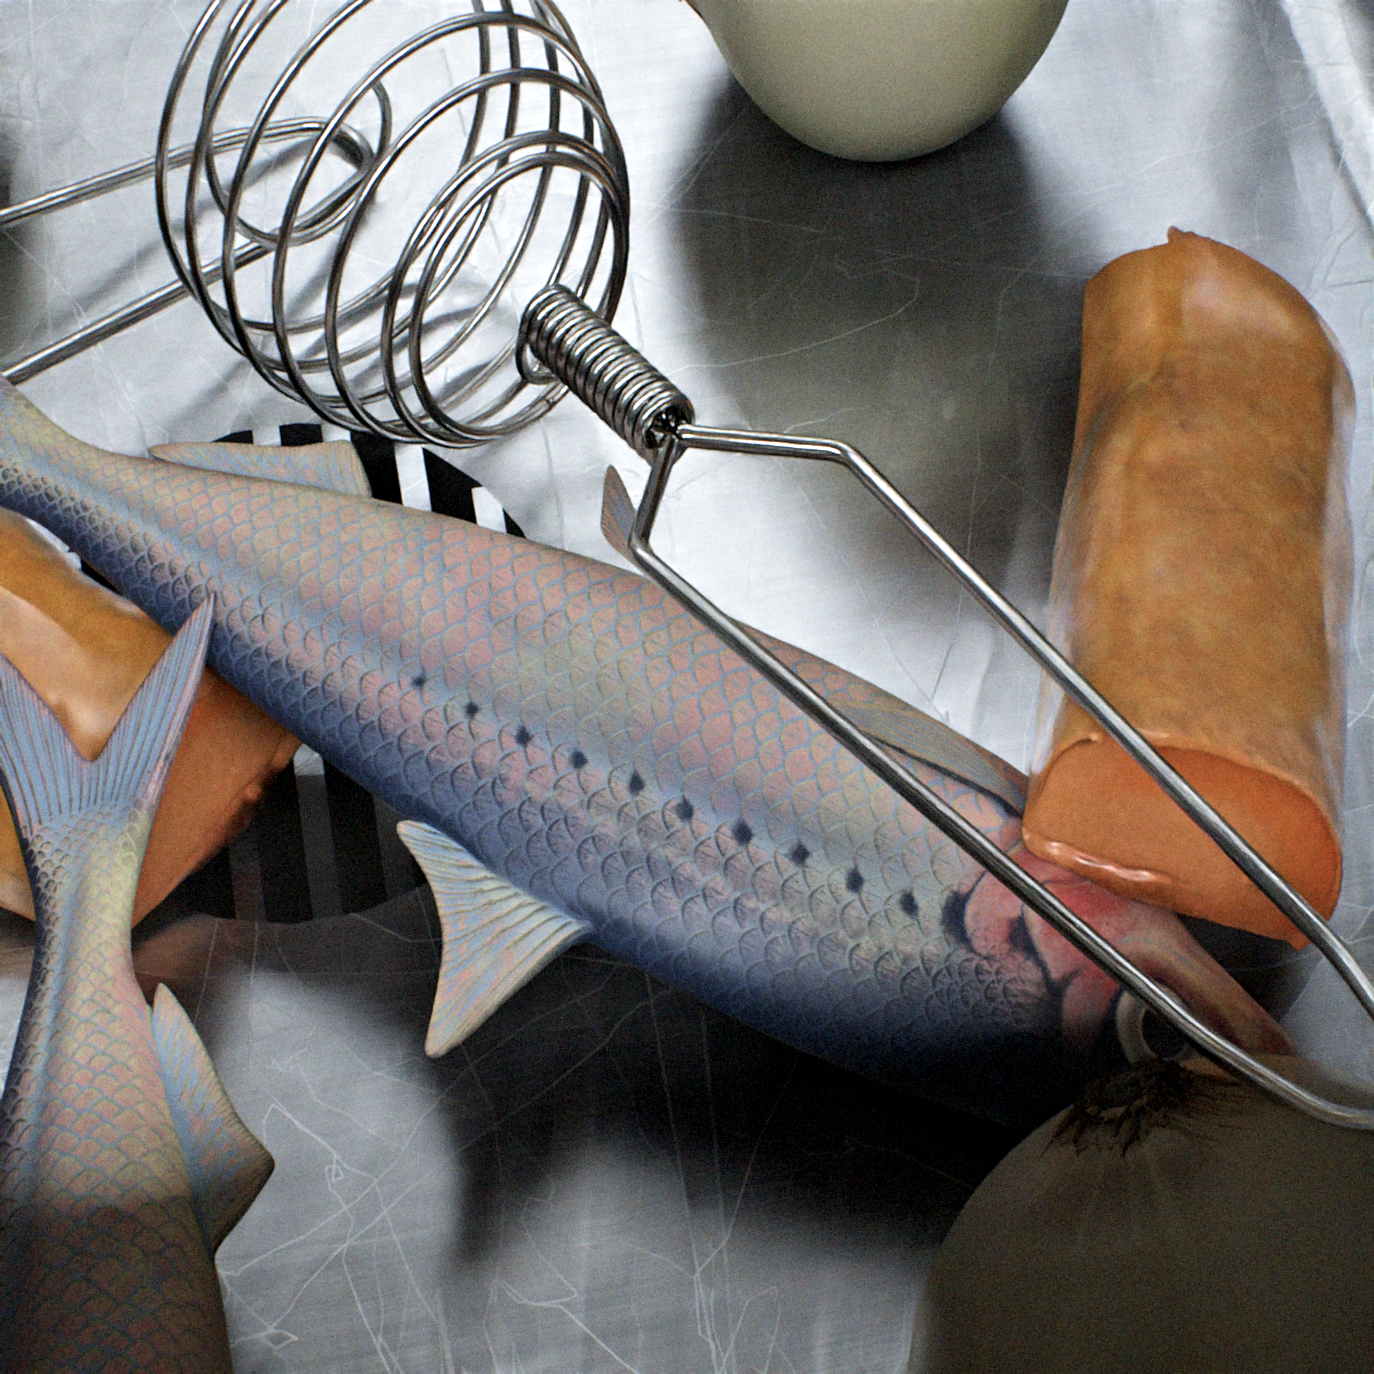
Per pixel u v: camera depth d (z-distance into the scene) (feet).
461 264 1.801
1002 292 1.827
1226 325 1.667
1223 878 1.489
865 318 1.814
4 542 1.606
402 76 1.906
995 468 1.757
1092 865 1.477
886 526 1.733
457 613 1.535
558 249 1.836
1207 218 1.862
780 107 1.784
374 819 1.691
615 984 1.575
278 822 1.687
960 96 1.763
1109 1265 1.230
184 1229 1.373
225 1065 1.544
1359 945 1.598
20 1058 1.434
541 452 1.757
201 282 1.668
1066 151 1.888
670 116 1.895
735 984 1.477
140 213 1.841
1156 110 1.909
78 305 1.802
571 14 1.938
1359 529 1.740
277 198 1.850
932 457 1.760
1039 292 1.828
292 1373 1.458
